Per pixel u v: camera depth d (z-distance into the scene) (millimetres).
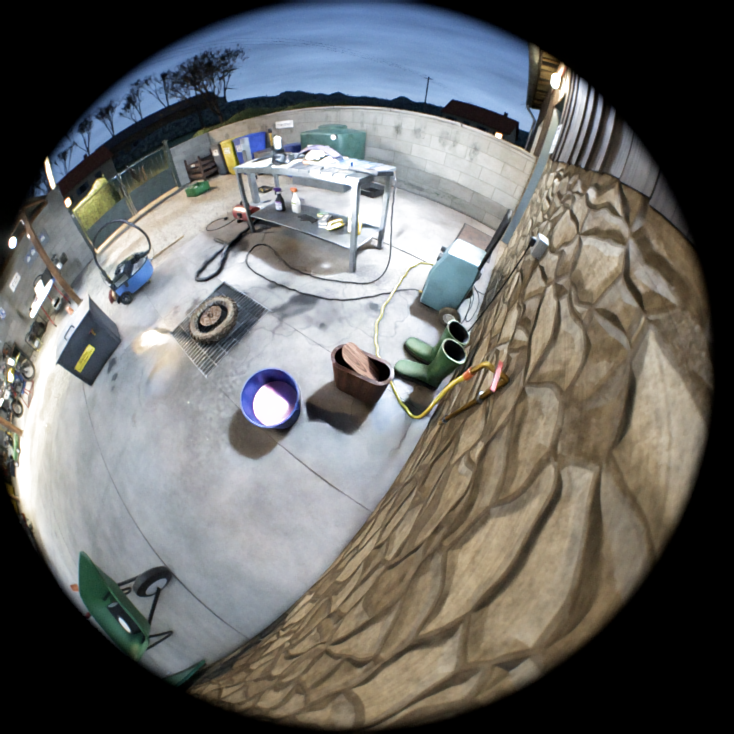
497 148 1409
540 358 384
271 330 1439
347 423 1185
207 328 1462
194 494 939
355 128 2119
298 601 687
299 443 1126
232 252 1858
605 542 52
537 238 582
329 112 1982
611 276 178
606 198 159
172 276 1740
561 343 316
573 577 57
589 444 151
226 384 1256
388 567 412
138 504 825
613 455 103
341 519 954
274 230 2022
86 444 904
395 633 176
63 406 985
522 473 257
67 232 1293
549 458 216
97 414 1047
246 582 733
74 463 778
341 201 2366
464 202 2316
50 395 984
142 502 840
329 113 2000
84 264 2248
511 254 1213
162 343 1376
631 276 122
